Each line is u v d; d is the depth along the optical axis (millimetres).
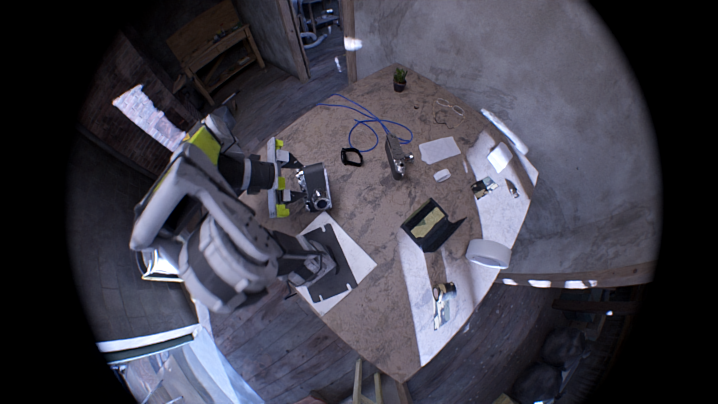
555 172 494
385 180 509
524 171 523
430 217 459
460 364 929
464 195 493
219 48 1291
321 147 547
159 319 588
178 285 1062
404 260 440
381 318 394
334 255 428
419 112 595
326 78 1875
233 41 1366
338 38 2327
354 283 407
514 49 327
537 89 364
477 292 403
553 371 444
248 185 263
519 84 417
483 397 745
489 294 1114
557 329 780
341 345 1036
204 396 636
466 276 420
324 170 382
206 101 1962
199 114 1324
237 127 1676
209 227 92
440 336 369
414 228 451
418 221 457
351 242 447
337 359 995
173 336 676
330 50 2154
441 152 533
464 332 1028
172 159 74
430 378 908
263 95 1835
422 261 438
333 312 400
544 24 156
